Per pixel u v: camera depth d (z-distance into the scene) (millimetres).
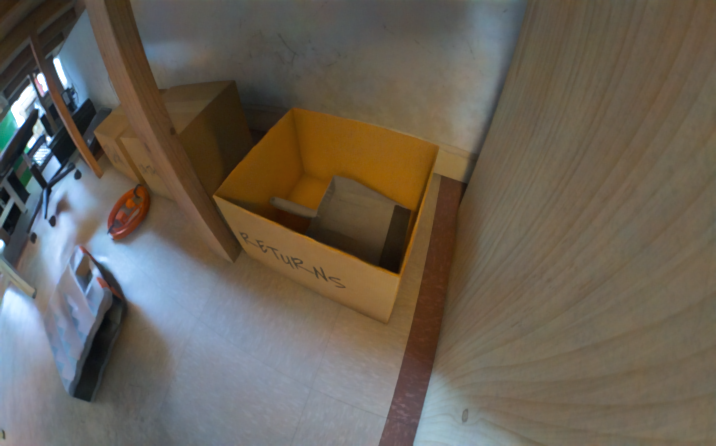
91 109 962
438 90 548
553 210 165
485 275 303
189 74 714
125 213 575
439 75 519
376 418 388
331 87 637
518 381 149
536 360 136
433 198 668
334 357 447
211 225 437
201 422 345
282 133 535
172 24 546
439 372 379
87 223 577
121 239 553
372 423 383
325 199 604
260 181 513
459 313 376
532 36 239
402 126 661
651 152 63
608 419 57
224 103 558
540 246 176
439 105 577
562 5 148
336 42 533
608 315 82
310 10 480
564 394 95
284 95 699
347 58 559
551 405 102
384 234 590
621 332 69
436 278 543
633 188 77
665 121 51
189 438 320
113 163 706
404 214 626
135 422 300
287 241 382
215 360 419
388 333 476
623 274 77
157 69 720
